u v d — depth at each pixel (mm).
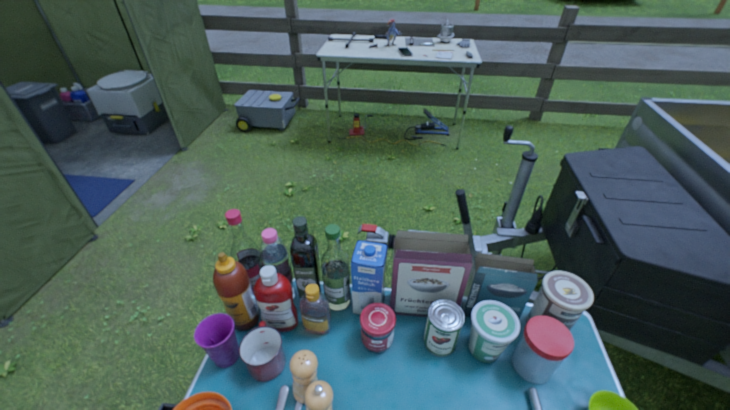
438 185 2498
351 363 778
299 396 693
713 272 889
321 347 806
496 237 1457
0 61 2786
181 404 660
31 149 1691
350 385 741
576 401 720
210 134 3064
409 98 3278
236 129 3137
